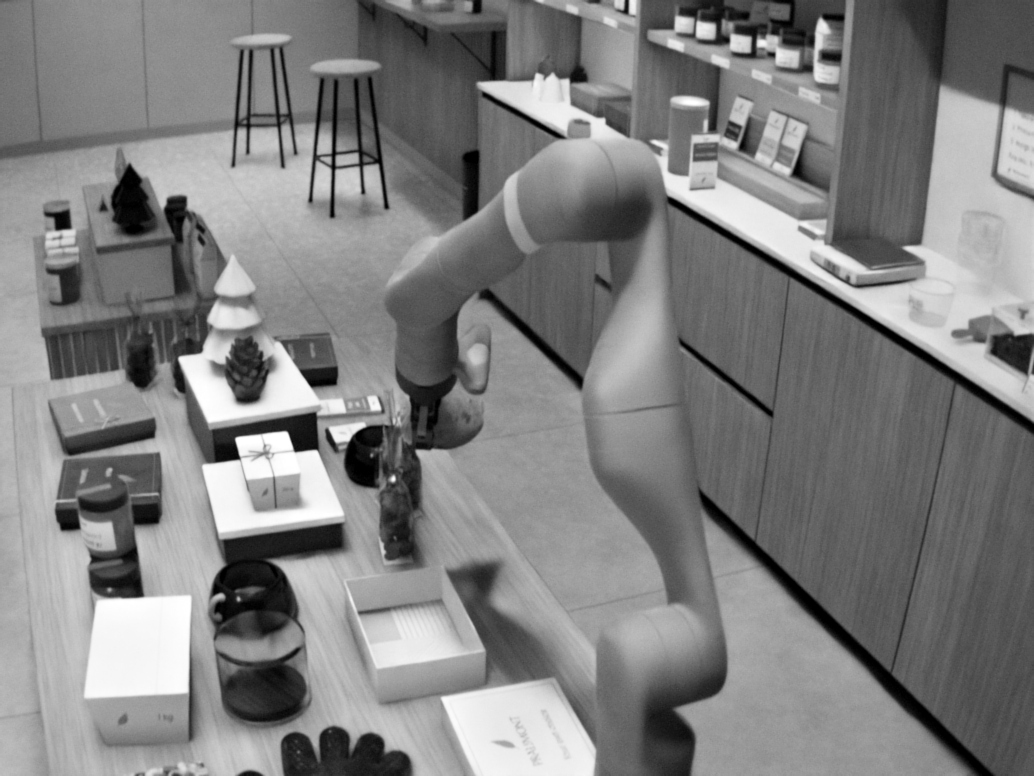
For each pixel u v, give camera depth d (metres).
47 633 1.561
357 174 6.391
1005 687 2.260
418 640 1.582
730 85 3.606
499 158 4.394
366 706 1.465
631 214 1.053
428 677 1.474
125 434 2.035
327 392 2.241
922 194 2.845
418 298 1.289
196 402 1.999
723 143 3.480
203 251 3.327
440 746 1.404
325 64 5.637
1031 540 2.154
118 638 1.425
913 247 2.893
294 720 1.436
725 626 2.941
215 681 1.495
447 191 6.128
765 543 3.084
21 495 1.880
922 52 2.673
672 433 1.047
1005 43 2.493
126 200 3.305
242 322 1.969
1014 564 2.207
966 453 2.309
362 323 4.585
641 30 3.492
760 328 2.965
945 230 2.816
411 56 6.402
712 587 1.063
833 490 2.768
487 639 1.594
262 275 5.028
